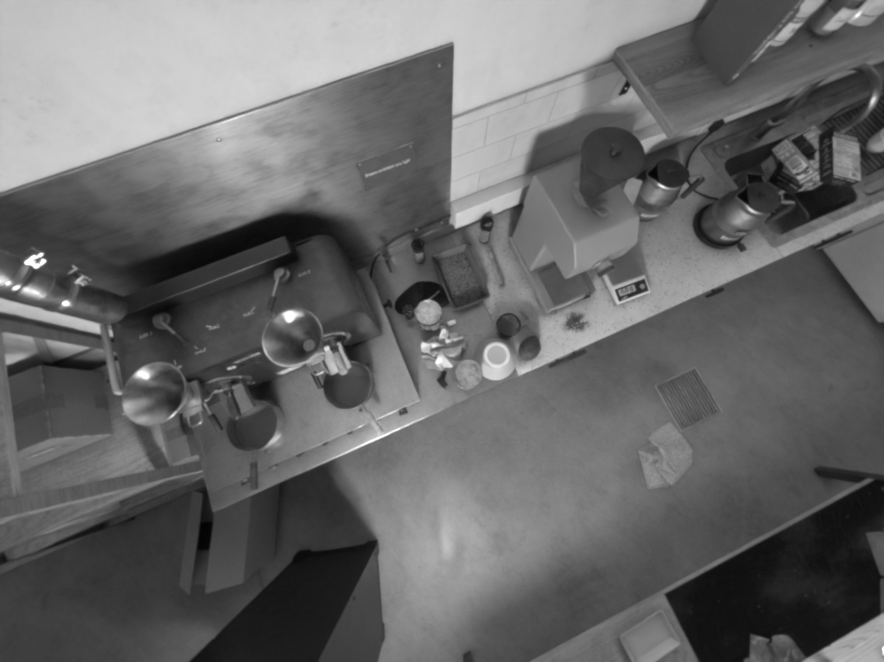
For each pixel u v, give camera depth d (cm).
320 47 56.9
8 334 87.7
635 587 182.4
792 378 209.4
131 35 46.3
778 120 137.8
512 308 125.6
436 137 85.0
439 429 201.6
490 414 203.8
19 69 44.9
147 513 190.4
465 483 194.5
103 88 50.2
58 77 47.1
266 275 85.7
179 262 88.1
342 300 84.4
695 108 78.8
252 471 97.0
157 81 52.1
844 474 181.8
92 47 45.8
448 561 185.1
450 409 204.4
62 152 55.5
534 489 193.9
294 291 84.7
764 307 220.3
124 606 179.7
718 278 128.7
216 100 57.8
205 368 80.1
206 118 59.8
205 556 159.1
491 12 63.2
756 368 210.8
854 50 83.1
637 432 201.5
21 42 42.8
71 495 78.2
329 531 188.5
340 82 62.9
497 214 134.4
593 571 184.1
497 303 126.1
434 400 117.6
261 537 173.1
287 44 54.6
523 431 201.5
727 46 77.0
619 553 186.2
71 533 138.7
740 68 76.6
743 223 118.4
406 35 60.8
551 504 192.0
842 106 148.1
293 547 186.5
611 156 76.1
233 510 159.6
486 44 68.6
